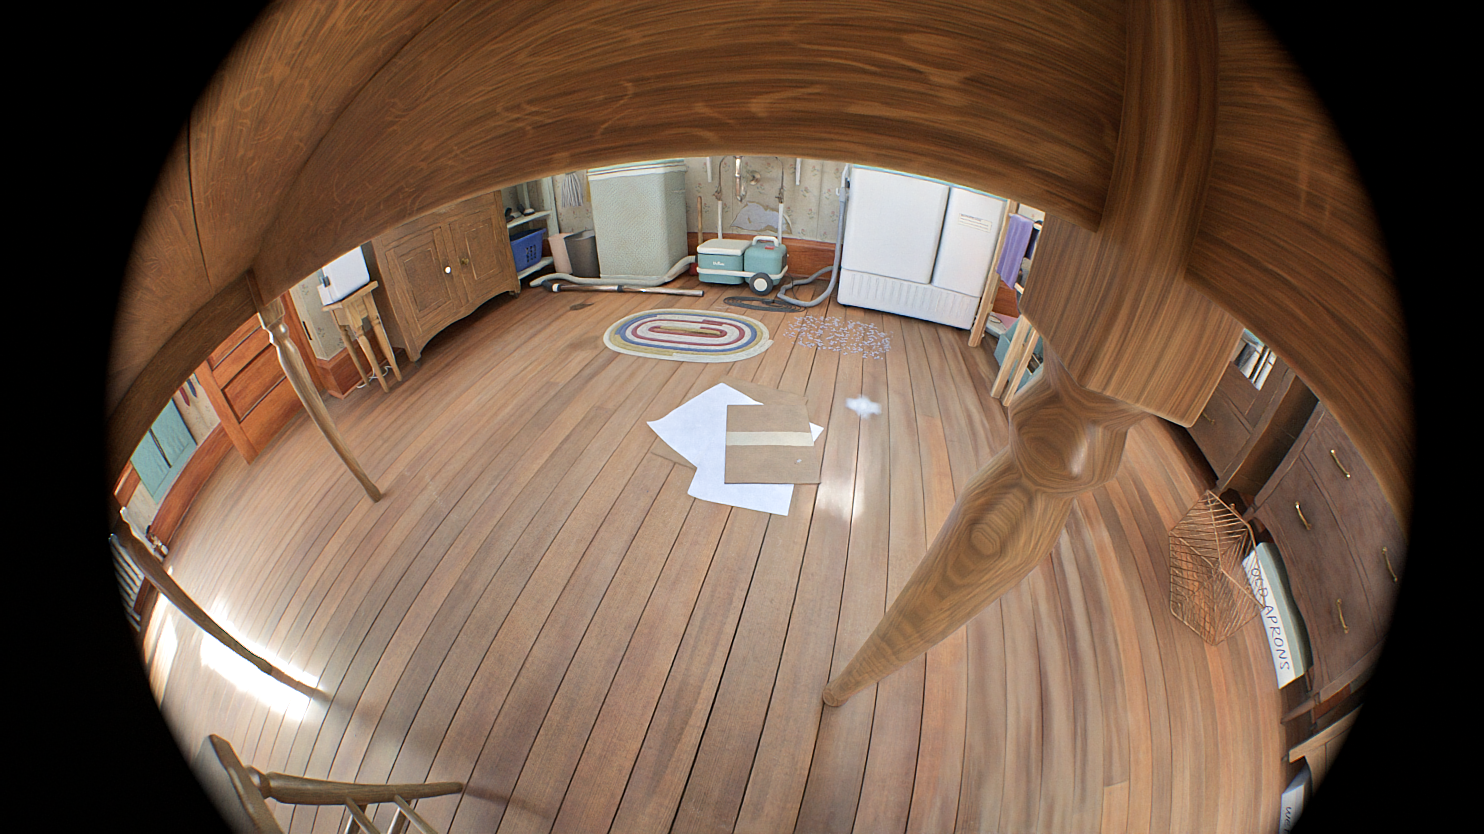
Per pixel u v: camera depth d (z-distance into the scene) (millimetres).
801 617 595
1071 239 84
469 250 1301
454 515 693
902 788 368
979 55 50
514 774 339
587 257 1811
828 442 927
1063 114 52
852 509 777
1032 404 120
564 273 1926
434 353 1306
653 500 774
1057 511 127
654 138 87
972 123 64
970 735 417
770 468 844
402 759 279
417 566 577
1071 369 87
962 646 538
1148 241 50
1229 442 625
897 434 959
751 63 67
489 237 1391
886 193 1204
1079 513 749
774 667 528
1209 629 382
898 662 268
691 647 548
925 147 73
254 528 463
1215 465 691
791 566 670
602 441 904
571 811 317
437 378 1141
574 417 972
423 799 241
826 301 1643
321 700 267
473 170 98
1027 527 134
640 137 87
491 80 71
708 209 1776
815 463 865
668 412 997
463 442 878
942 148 72
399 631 460
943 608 191
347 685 327
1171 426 1089
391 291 957
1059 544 684
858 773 394
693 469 845
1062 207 69
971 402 1091
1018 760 365
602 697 467
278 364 784
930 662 523
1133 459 909
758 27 59
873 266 1418
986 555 151
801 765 408
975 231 1191
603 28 61
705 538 710
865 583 643
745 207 1732
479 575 595
